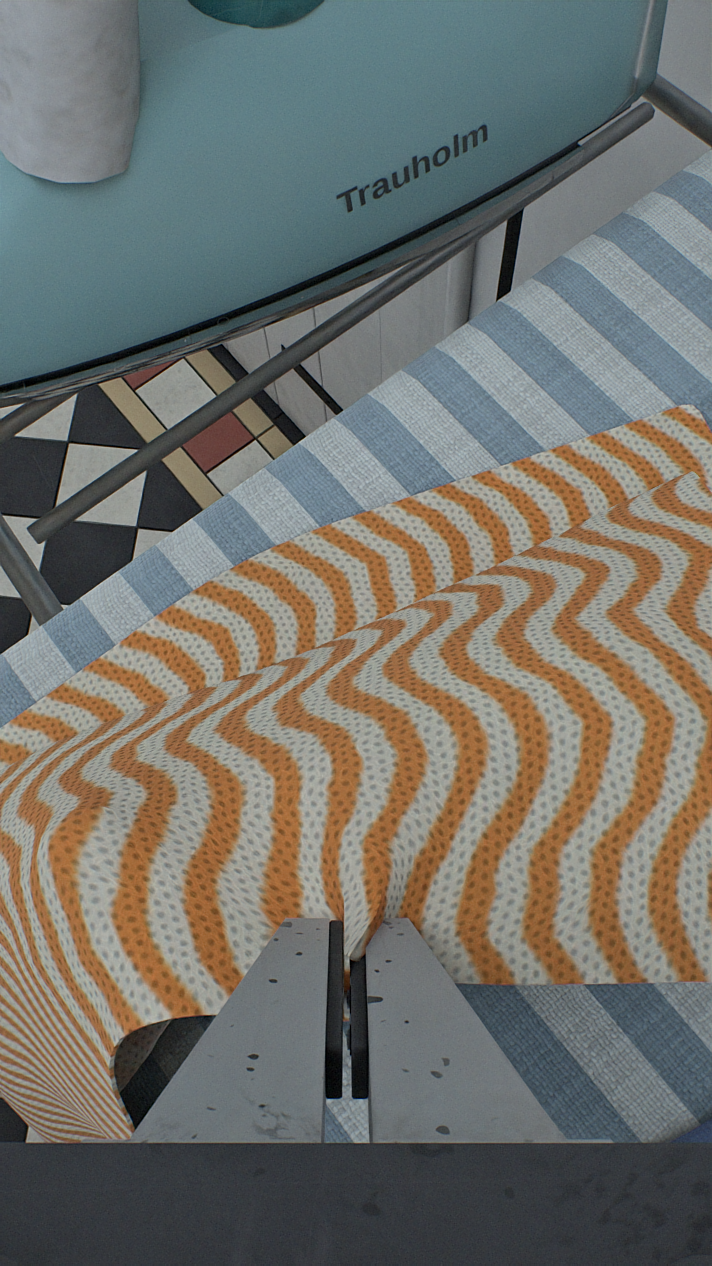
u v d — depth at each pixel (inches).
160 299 11.98
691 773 7.12
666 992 9.53
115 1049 6.58
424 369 11.92
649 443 11.37
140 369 12.65
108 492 12.39
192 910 6.47
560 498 11.20
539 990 9.59
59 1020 7.65
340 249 12.44
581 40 11.90
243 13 10.47
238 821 6.90
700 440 11.36
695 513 9.29
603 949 6.60
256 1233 2.99
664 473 11.24
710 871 6.97
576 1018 9.49
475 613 8.60
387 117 11.39
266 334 46.02
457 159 12.23
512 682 7.45
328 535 11.17
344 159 11.48
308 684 8.28
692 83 18.01
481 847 6.71
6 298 11.40
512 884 6.66
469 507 11.21
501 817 6.83
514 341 11.95
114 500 50.58
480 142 12.21
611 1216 3.05
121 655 10.81
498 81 11.69
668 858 6.92
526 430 11.55
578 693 7.32
